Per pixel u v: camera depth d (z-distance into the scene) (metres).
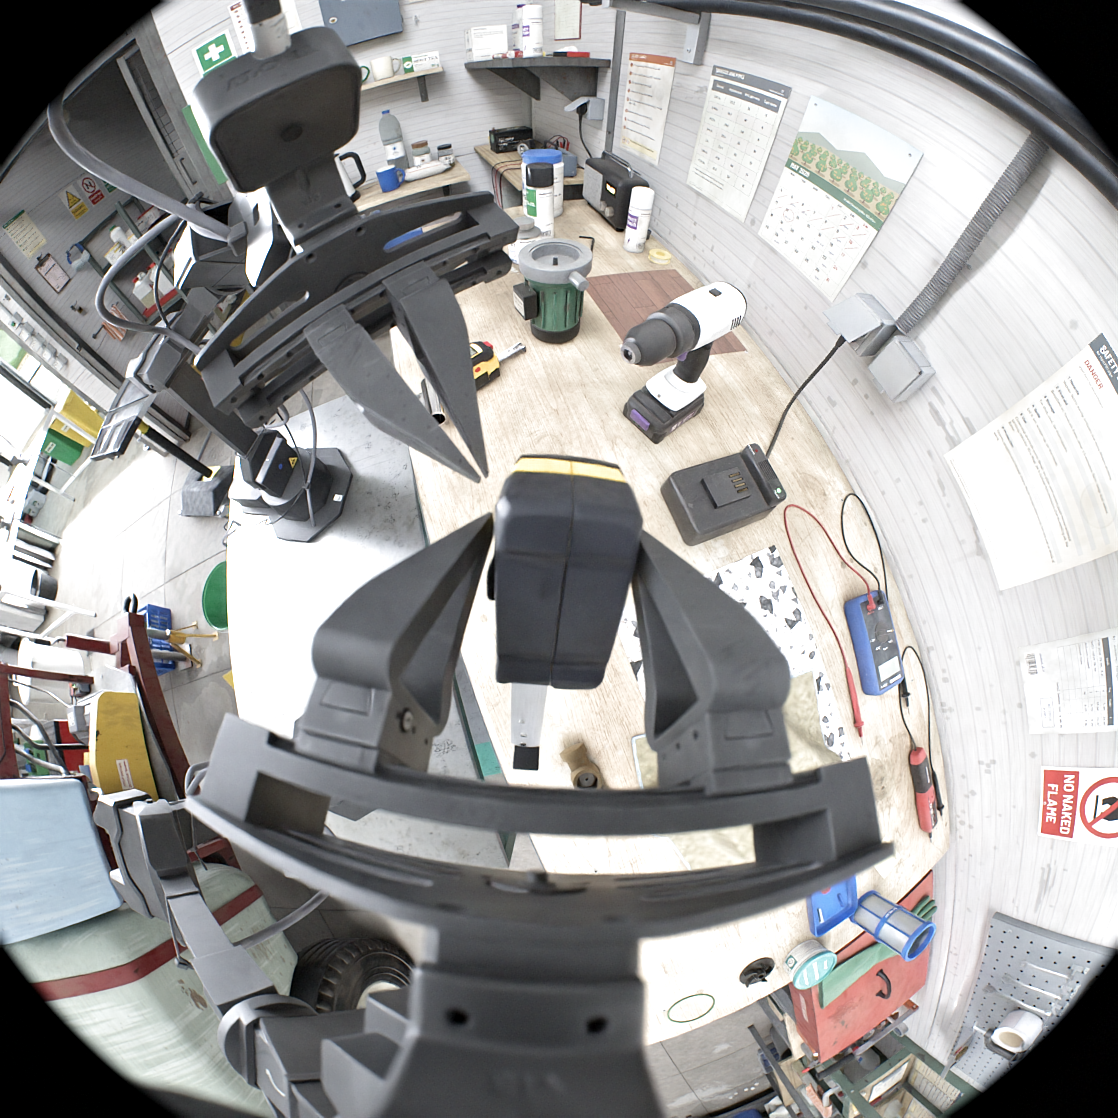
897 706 0.417
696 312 0.328
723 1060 0.618
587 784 0.376
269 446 0.483
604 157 0.629
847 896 0.321
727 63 0.223
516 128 0.810
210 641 1.266
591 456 0.523
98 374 0.807
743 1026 0.721
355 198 0.854
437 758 0.508
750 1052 0.619
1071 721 0.141
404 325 0.130
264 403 0.123
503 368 0.571
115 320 0.105
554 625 0.123
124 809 0.095
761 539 0.492
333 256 0.098
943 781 0.368
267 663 0.537
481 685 0.432
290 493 0.544
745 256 0.522
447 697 0.105
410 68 0.473
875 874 0.330
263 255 0.101
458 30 0.393
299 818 0.062
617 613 0.120
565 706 0.427
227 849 0.685
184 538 1.411
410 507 0.626
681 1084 0.555
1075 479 0.139
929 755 0.386
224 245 0.115
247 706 0.511
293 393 0.132
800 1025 0.299
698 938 0.324
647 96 0.415
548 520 0.100
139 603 1.290
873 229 0.266
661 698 0.100
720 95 0.293
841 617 0.460
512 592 0.116
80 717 0.449
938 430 0.327
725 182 0.442
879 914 0.260
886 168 0.183
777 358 0.585
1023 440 0.201
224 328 0.088
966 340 0.230
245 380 0.103
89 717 0.471
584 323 0.608
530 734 0.174
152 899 0.075
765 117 0.269
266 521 0.592
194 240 0.095
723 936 0.322
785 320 0.520
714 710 0.068
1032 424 0.182
